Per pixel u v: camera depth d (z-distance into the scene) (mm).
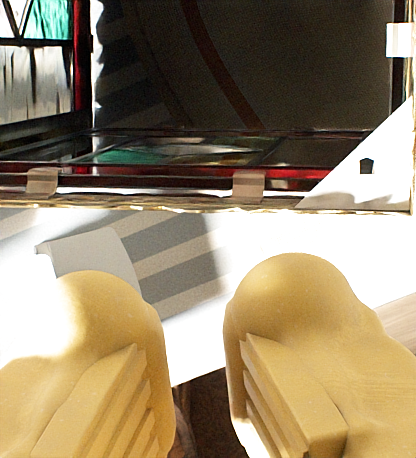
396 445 142
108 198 359
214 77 601
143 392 170
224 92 602
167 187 363
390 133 326
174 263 617
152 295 621
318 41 593
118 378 161
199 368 624
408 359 160
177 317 621
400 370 157
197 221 613
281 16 593
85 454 148
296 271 167
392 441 143
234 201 345
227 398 1375
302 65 595
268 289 166
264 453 169
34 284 628
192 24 599
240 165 395
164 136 531
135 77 607
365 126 595
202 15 598
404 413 149
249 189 353
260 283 167
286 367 158
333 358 160
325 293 166
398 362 159
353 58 592
